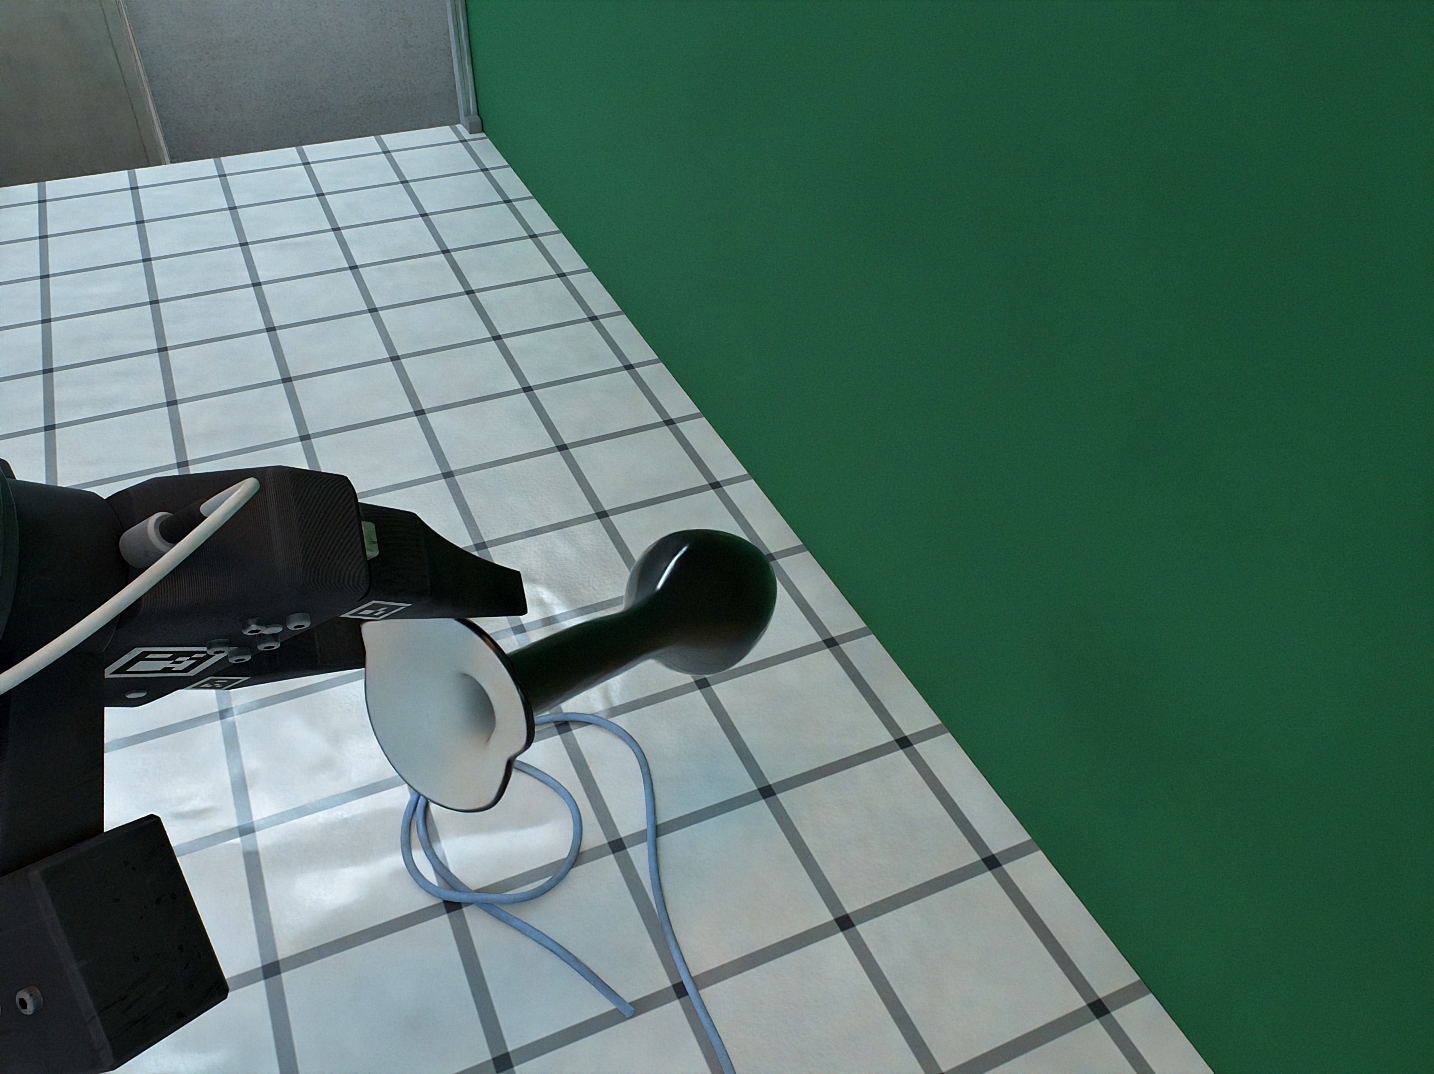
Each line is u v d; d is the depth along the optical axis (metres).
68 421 0.999
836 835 0.691
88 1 1.486
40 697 0.278
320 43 2.060
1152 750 0.566
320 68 2.085
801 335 0.804
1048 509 0.594
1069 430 0.562
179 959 0.262
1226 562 0.488
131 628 0.294
